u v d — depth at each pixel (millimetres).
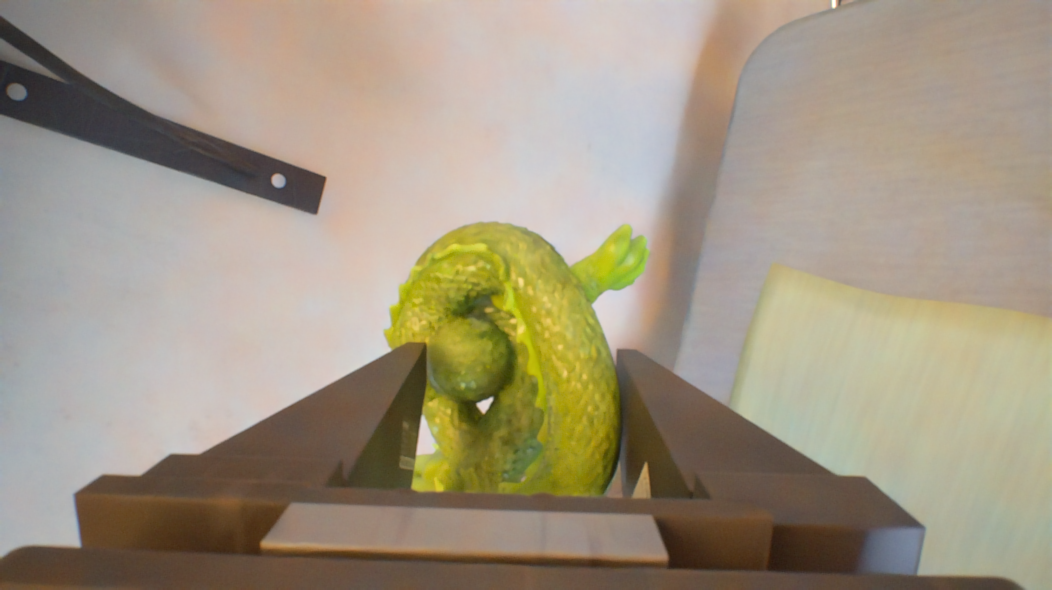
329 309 347
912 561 74
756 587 55
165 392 303
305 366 342
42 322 272
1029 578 250
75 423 283
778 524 73
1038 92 285
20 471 272
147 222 292
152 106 288
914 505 289
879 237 330
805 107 384
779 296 370
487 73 390
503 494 71
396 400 122
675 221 505
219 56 302
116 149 278
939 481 283
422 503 68
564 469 137
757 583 56
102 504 68
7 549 272
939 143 316
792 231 373
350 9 337
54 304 274
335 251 346
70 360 279
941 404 290
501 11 392
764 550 68
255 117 315
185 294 304
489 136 396
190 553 57
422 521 65
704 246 426
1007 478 263
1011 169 287
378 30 347
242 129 312
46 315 272
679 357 423
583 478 136
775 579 57
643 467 120
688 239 517
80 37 269
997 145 294
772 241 382
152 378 299
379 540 61
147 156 285
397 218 365
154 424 302
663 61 479
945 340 294
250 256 320
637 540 63
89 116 270
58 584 52
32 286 269
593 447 137
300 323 338
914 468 293
